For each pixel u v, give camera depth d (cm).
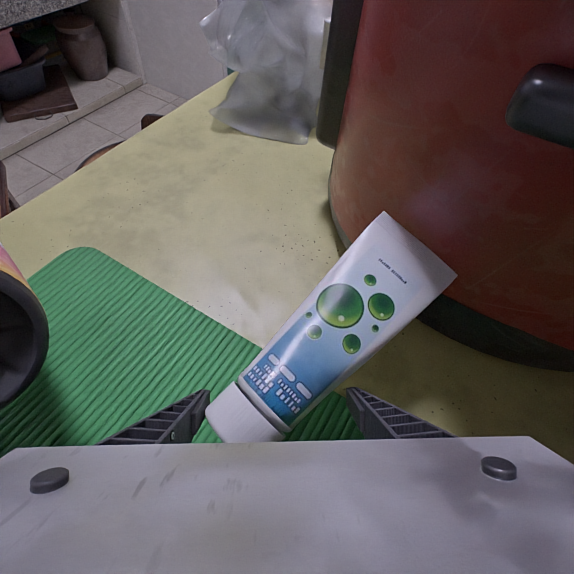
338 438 21.2
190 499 6.3
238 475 7.1
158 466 7.4
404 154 19.1
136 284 26.4
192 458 7.7
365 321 18.4
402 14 16.2
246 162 36.0
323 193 34.1
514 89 13.9
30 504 6.2
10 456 7.9
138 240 29.3
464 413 23.0
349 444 8.4
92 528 5.6
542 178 15.2
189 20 149.6
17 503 6.3
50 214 30.3
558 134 12.4
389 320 18.9
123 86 177.3
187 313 25.3
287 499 6.3
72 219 30.1
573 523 5.7
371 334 18.3
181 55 163.8
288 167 35.9
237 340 24.4
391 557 5.0
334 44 23.4
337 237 30.9
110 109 171.5
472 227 18.5
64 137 156.9
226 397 16.3
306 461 7.6
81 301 25.3
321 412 22.0
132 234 29.6
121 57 181.0
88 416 21.0
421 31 15.6
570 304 18.7
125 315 24.9
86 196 31.8
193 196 32.7
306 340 17.3
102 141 157.0
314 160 36.9
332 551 5.1
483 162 16.2
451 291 22.0
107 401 21.5
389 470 7.2
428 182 18.7
